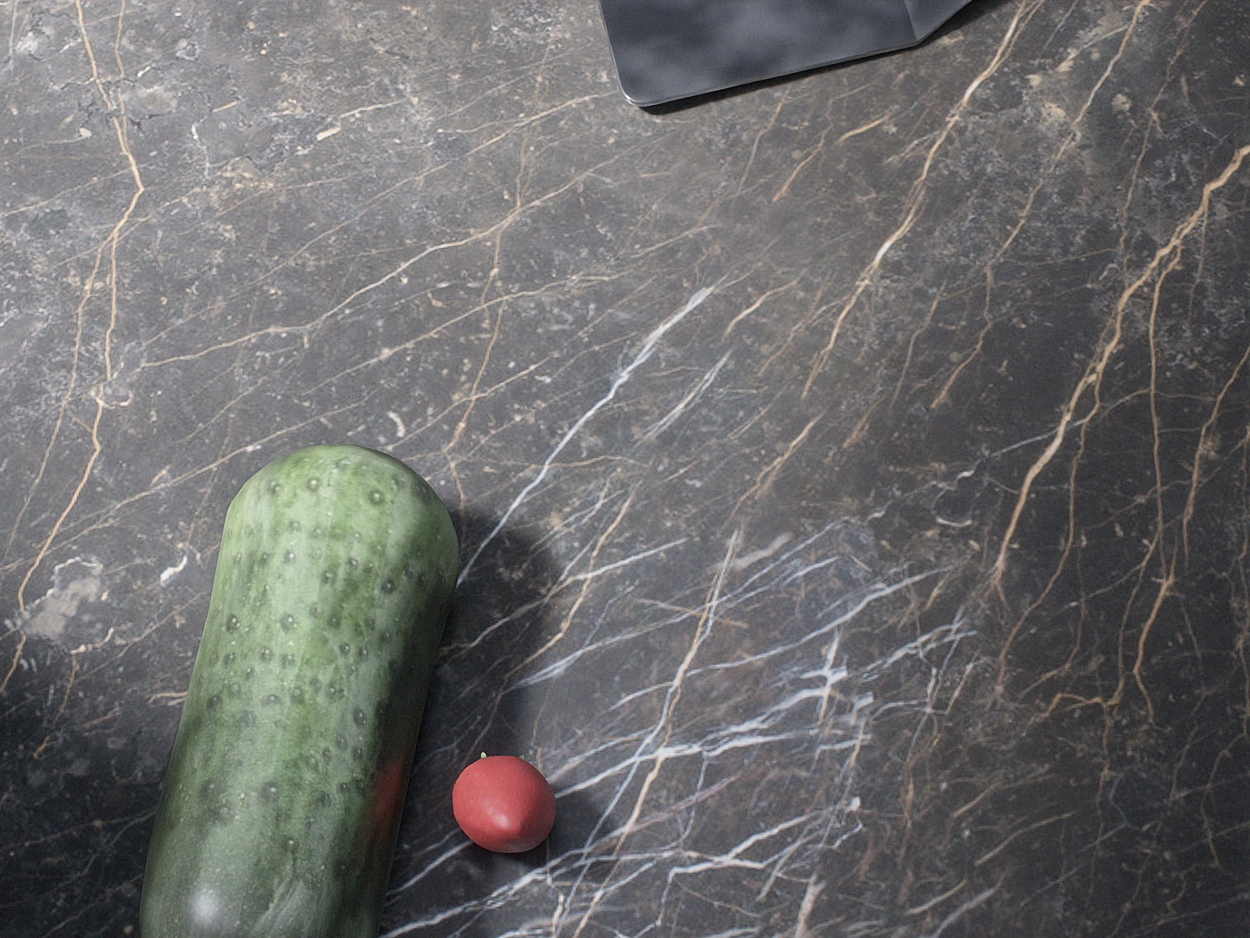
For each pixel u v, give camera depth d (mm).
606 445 672
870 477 666
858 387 678
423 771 631
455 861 620
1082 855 616
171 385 683
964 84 723
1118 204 703
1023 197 705
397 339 688
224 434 676
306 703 585
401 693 602
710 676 641
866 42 725
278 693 585
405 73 729
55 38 738
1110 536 656
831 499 663
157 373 685
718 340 686
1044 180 707
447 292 694
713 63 720
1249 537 655
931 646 643
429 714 638
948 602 649
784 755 630
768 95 722
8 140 722
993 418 673
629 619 648
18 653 647
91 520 665
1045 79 723
